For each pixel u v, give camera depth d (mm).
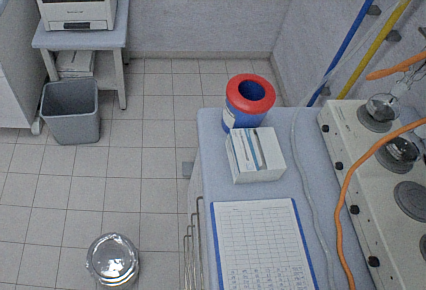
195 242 1210
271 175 813
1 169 1871
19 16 1681
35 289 1434
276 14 2049
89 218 1662
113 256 1292
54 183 1802
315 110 983
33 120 1903
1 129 2063
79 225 1639
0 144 1987
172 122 2040
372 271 655
